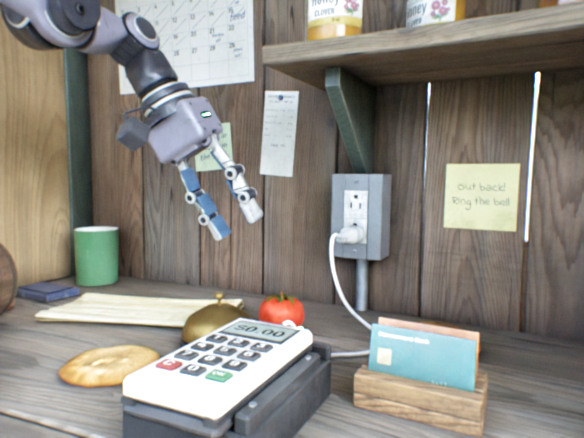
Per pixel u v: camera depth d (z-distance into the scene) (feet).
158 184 2.865
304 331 1.381
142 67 1.829
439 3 1.816
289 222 2.503
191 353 1.188
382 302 2.317
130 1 2.845
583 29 1.398
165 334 1.952
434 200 2.177
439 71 1.912
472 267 2.130
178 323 2.000
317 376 1.328
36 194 2.774
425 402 1.279
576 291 1.972
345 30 1.761
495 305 2.102
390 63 1.772
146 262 2.949
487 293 2.112
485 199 2.085
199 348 1.228
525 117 2.002
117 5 2.889
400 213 2.247
